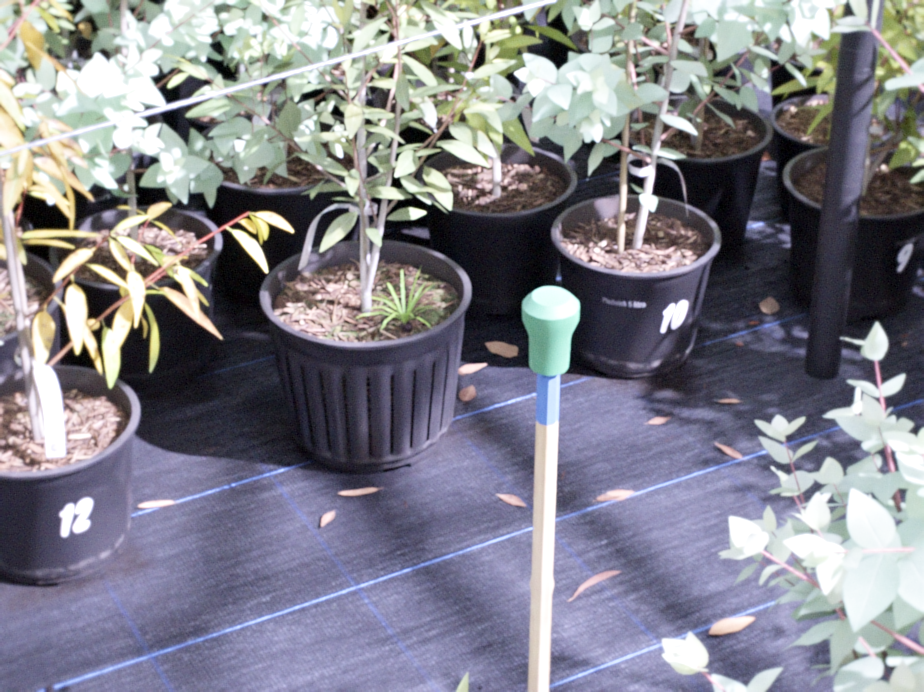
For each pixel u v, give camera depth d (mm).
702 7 2312
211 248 2556
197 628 2141
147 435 2464
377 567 2232
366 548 2262
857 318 2700
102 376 2252
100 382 2257
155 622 2150
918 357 2618
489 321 2701
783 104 2961
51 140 1850
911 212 2595
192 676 2074
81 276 2501
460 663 2091
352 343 2256
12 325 2339
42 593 2194
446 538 2278
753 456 2420
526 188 2699
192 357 2549
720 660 2094
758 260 2849
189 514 2320
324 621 2151
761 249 2877
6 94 1957
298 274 2439
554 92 2203
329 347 2267
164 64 2260
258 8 2366
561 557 2247
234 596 2188
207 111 2245
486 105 2131
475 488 2363
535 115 2233
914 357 2618
